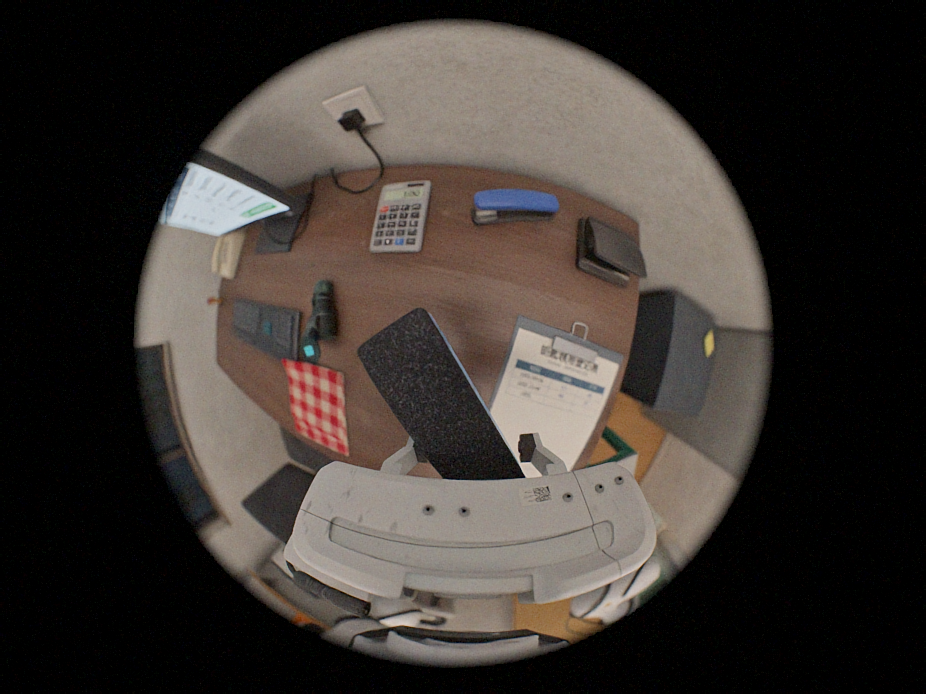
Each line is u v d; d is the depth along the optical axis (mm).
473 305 327
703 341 373
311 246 363
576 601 143
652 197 183
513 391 325
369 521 71
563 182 279
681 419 547
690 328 386
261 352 414
